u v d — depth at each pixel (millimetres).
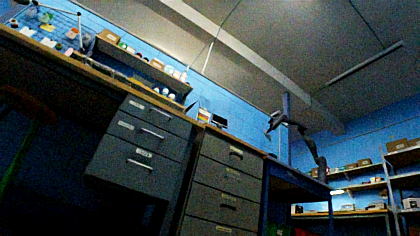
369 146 3239
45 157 1171
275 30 2585
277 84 3072
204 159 1133
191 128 1047
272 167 1437
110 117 1217
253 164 1325
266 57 3002
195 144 1234
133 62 1703
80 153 1298
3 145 1059
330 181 3627
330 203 1712
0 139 1059
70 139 1293
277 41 2722
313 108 3361
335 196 3406
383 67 2615
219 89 2294
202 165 1111
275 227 1370
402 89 2834
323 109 3579
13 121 1131
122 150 815
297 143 4823
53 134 1243
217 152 1202
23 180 1059
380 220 2567
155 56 1973
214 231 997
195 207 994
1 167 1015
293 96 3221
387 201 2628
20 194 1026
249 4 2359
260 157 1414
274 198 2040
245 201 1175
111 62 1681
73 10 1654
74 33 1545
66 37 1531
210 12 2560
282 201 2091
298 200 2036
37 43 767
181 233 906
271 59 3013
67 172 1212
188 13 2462
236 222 1087
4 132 1084
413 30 2049
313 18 2316
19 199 1009
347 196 3213
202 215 997
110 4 2698
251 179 1266
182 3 2481
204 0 2431
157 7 2353
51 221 1060
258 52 2956
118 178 766
